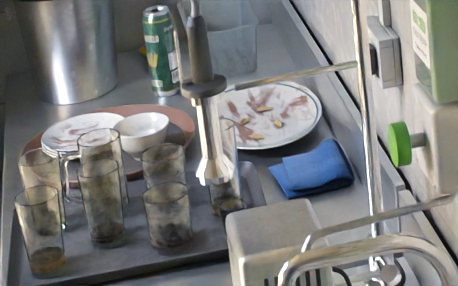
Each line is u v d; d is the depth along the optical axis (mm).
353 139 2484
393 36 2113
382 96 2307
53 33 2977
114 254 2339
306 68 2911
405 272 2150
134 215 2467
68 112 3002
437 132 1629
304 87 2849
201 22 1950
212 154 2006
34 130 2934
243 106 2866
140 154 2669
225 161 2016
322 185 2460
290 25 3047
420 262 2077
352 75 2549
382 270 2064
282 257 1797
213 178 2003
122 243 2373
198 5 1945
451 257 1948
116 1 3340
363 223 1699
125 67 3214
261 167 2590
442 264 1624
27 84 3207
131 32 3369
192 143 2743
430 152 1659
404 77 2120
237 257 1815
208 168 2008
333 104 2641
